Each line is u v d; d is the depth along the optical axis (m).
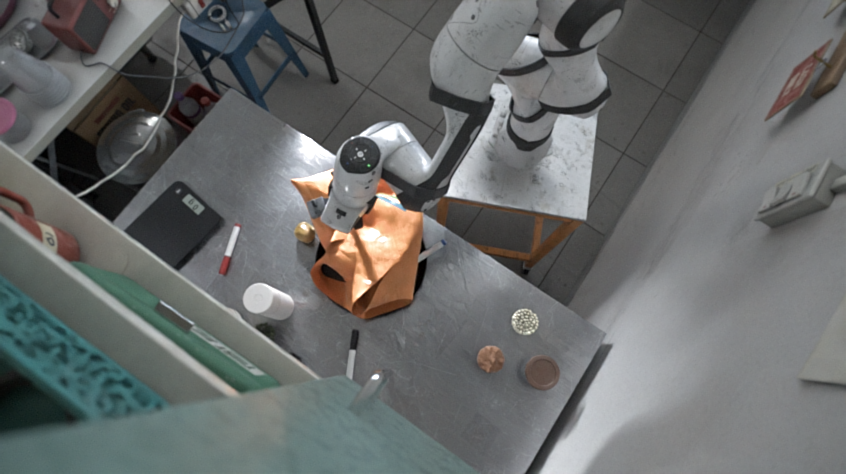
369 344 1.117
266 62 2.266
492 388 1.093
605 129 2.178
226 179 1.216
